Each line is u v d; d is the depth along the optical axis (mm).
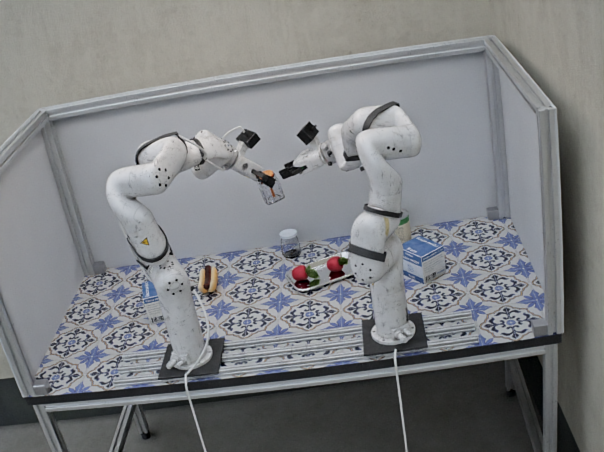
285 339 2442
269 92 2794
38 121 2729
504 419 3132
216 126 2854
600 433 2260
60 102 3003
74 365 2529
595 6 1761
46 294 2703
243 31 2902
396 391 3427
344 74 2756
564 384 2646
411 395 3384
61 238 2908
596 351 2213
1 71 2947
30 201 2677
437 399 3327
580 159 2107
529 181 2440
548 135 1997
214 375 2350
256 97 2803
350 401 3423
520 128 2459
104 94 2993
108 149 2905
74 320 2791
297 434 3288
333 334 2432
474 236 2838
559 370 2696
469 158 2866
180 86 2755
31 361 2502
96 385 2409
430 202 2944
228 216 3000
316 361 2315
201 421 3470
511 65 2358
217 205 2983
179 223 3020
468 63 2719
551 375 2318
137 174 2144
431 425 3188
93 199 2992
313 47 2929
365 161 2083
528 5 2340
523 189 2564
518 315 2356
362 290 2647
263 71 2723
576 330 2406
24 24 2874
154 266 2308
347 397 3451
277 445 3246
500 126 2768
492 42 2625
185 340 2337
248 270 2906
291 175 2655
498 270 2604
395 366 2228
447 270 2664
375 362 2294
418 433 3160
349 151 2346
